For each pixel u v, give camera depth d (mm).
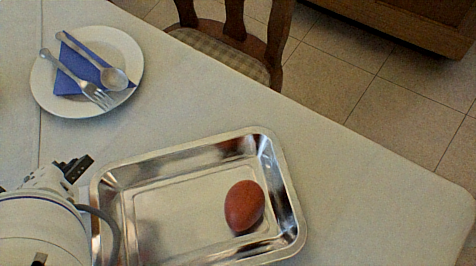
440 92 1524
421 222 598
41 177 425
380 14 1482
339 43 1660
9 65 786
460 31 1357
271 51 1056
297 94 1573
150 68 760
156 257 601
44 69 754
